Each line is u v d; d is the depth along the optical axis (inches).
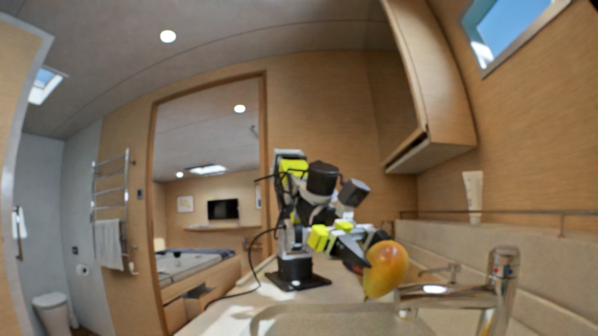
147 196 48.17
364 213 39.83
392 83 24.25
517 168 12.73
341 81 38.93
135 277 50.72
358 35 32.94
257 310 15.78
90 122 52.20
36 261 45.99
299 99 40.71
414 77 18.37
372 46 28.45
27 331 15.34
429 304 6.85
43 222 50.38
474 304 6.39
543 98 7.20
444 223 21.58
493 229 12.10
